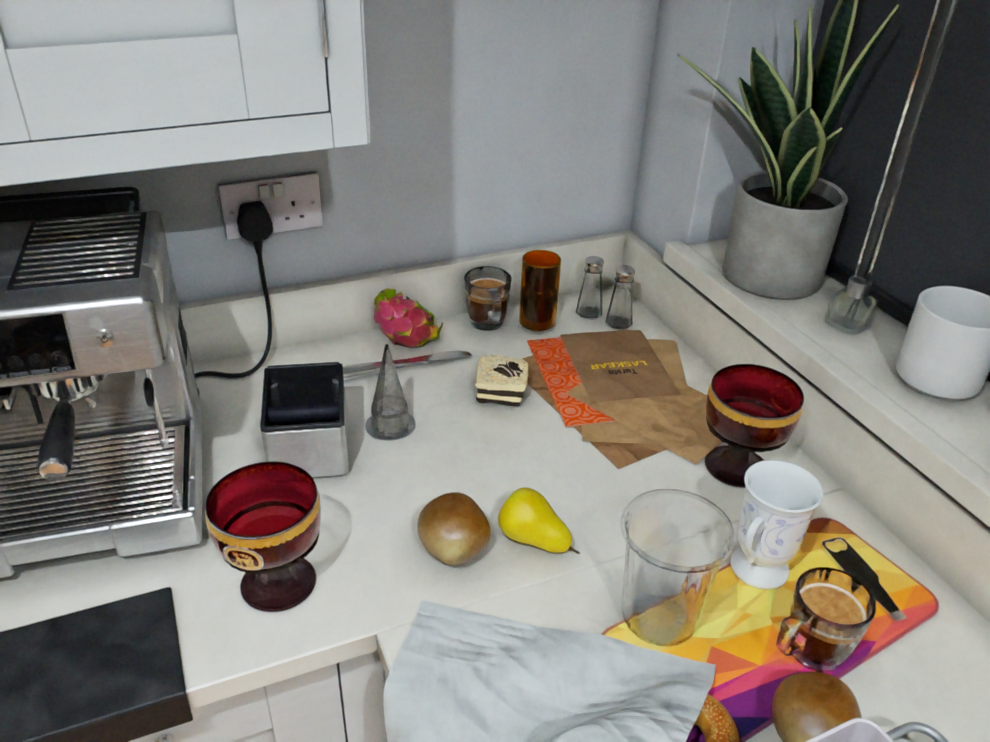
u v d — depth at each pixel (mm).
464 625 950
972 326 1091
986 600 973
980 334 1002
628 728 769
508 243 1491
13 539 951
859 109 1222
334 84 878
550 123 1396
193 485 1031
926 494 1023
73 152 817
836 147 1276
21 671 881
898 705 883
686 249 1403
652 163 1466
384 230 1384
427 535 991
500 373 1283
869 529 1093
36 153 805
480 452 1197
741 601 985
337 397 1192
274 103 865
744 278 1280
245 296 1338
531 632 943
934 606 987
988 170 1054
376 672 1019
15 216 1019
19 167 805
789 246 1220
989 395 1084
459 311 1503
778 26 1258
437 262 1449
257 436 1213
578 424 1250
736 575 1013
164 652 905
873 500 1108
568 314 1514
